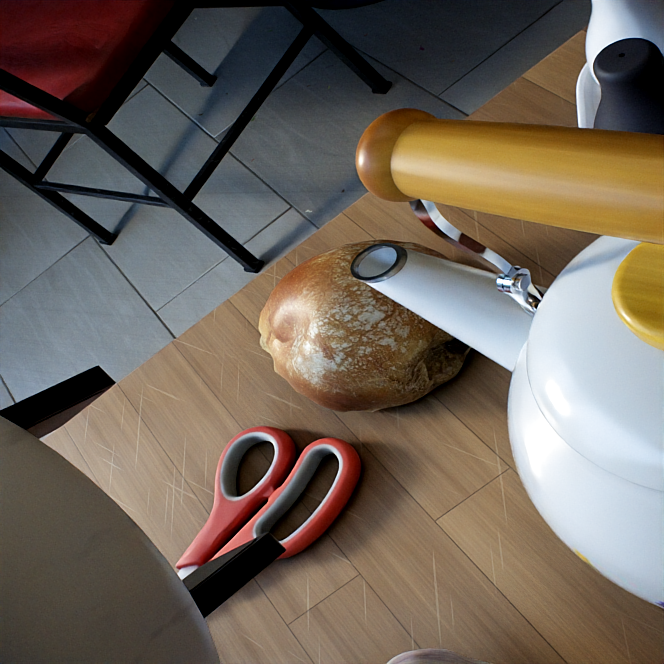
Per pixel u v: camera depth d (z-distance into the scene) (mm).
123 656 112
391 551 443
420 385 460
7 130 2267
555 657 387
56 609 108
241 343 549
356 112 1731
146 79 2098
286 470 483
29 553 110
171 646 117
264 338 490
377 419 481
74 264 1899
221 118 1906
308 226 1648
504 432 445
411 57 1734
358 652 427
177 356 568
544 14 1634
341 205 1635
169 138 1954
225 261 1703
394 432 473
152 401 560
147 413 557
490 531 425
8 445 120
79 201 1994
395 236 534
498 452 442
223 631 464
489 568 417
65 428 583
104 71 1330
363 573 444
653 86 405
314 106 1793
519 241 494
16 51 1432
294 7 1531
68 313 1834
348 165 1674
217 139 1880
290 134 1786
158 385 564
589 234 476
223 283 1678
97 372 151
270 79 1550
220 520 482
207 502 506
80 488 121
